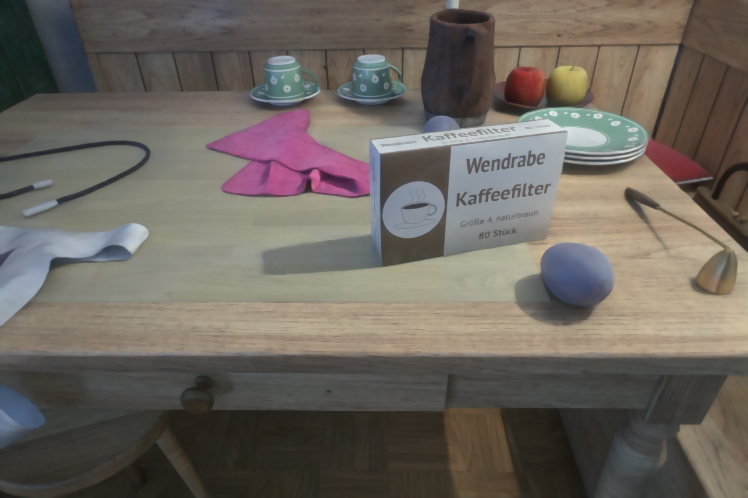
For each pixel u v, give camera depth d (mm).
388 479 1154
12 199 700
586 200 665
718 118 1237
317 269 549
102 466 704
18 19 1380
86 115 992
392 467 1178
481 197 531
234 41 1405
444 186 511
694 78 1334
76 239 584
